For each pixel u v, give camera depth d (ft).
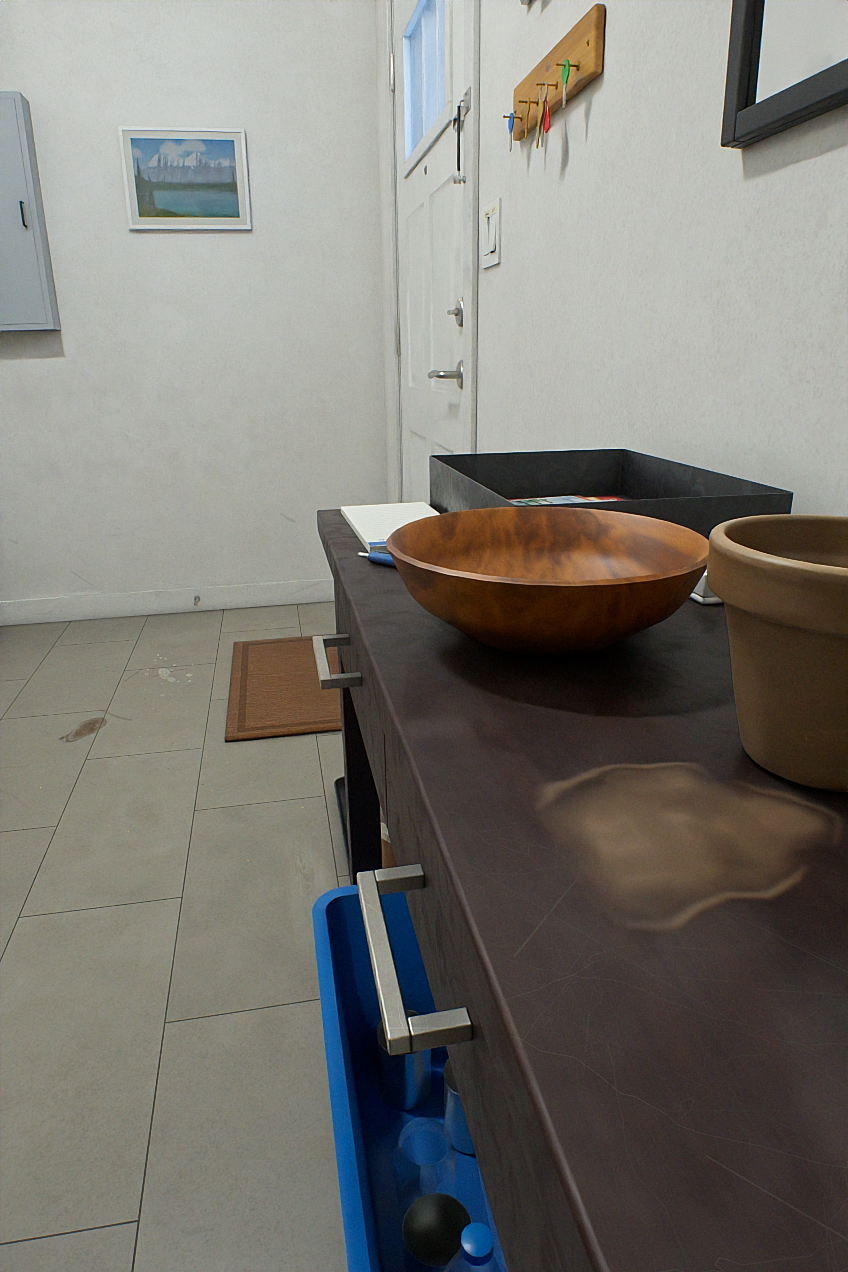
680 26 2.535
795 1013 0.660
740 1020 0.655
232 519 9.746
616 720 1.208
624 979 0.703
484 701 1.281
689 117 2.542
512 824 0.943
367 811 3.226
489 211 4.747
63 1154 3.113
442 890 0.906
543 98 3.645
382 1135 3.187
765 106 2.046
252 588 10.063
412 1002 3.462
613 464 3.055
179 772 6.107
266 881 4.816
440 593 1.344
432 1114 3.277
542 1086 0.599
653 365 2.945
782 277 2.165
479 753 1.114
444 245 6.069
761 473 2.346
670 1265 0.472
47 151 7.997
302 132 8.425
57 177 8.098
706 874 0.840
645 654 1.471
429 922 1.307
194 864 4.984
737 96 2.164
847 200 1.891
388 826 1.794
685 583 1.315
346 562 2.160
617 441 3.311
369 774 3.166
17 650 8.744
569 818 0.954
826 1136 0.551
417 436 7.910
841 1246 0.478
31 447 8.974
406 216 7.437
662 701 1.271
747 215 2.293
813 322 2.059
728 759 1.085
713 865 0.855
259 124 8.314
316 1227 2.843
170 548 9.712
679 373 2.764
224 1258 2.736
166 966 4.132
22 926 4.427
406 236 7.527
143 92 7.990
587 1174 0.531
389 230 8.081
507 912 0.793
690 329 2.666
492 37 4.447
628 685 1.334
